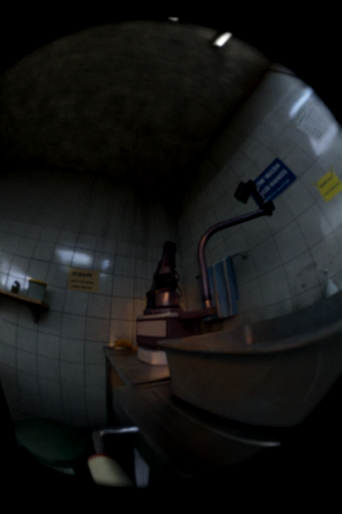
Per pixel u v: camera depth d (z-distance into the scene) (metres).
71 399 0.487
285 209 0.433
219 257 0.843
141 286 1.027
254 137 0.550
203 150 1.117
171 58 0.332
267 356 0.066
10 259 0.716
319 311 0.125
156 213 1.433
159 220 1.402
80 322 0.763
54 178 1.157
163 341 0.223
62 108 0.672
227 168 0.824
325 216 0.224
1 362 0.389
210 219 0.975
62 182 1.172
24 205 0.915
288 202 0.413
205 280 0.408
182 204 1.415
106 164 1.292
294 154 0.317
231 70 0.292
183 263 1.223
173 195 1.605
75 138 0.982
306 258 0.323
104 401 0.556
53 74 0.310
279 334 0.211
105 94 0.645
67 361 0.618
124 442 0.376
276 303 0.429
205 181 1.083
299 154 0.287
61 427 0.208
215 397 0.094
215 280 0.731
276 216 0.485
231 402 0.074
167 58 0.336
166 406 0.132
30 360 0.511
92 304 0.843
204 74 0.425
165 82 0.561
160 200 1.562
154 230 1.316
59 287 0.807
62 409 0.417
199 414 0.096
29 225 0.875
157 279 0.596
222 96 0.577
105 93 0.637
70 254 0.927
